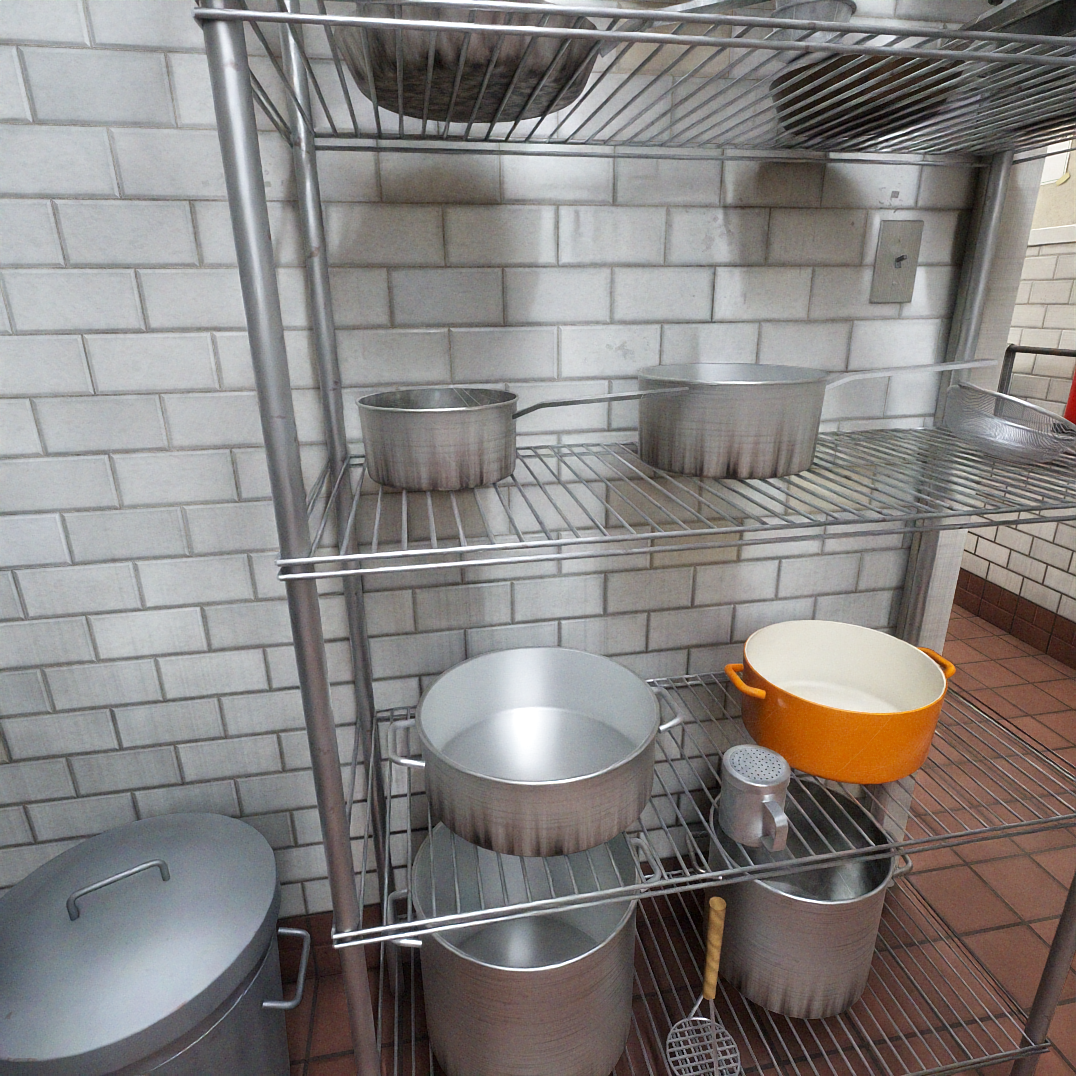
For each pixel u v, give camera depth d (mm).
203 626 1004
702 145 866
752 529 614
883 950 1300
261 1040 891
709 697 1215
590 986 852
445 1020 898
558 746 955
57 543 929
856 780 869
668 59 873
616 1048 941
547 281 934
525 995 824
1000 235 1011
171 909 838
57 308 840
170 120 799
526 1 555
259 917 850
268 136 822
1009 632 2506
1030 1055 980
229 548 974
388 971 1217
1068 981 1238
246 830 988
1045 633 2360
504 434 753
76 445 894
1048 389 2283
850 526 1152
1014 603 2476
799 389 737
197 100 797
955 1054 1121
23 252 815
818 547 1154
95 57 767
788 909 955
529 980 816
